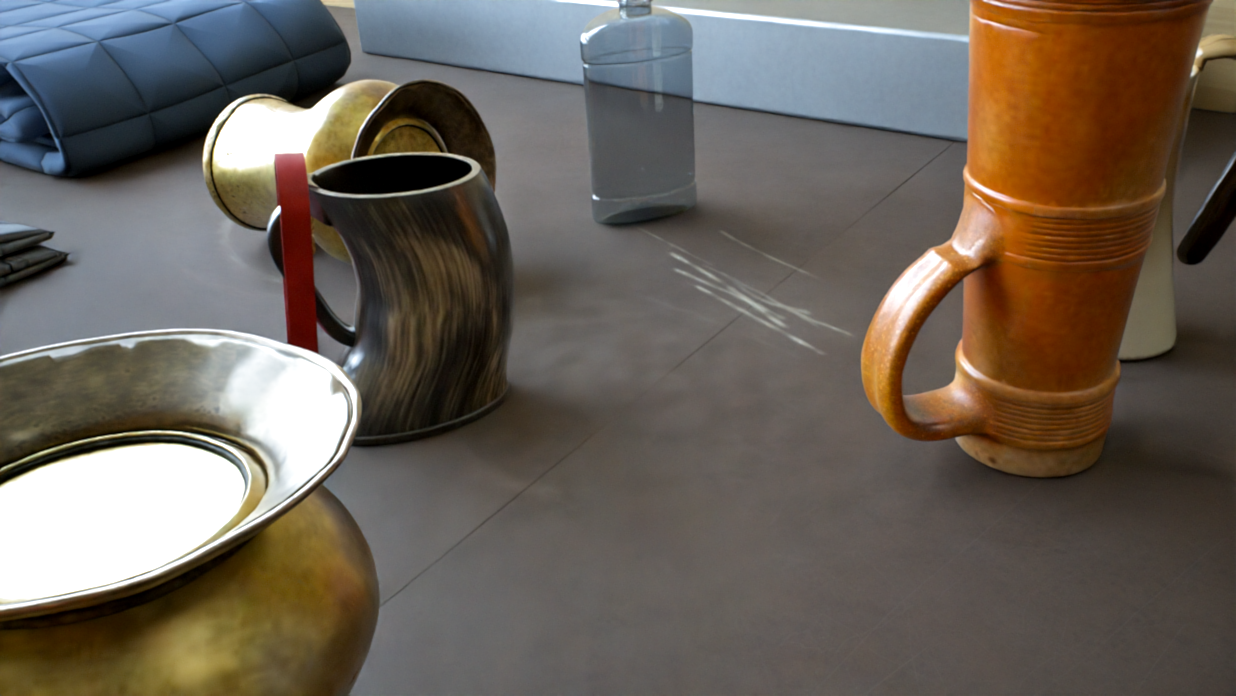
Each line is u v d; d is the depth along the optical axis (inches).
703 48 45.63
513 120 46.31
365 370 24.89
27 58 41.50
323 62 50.25
